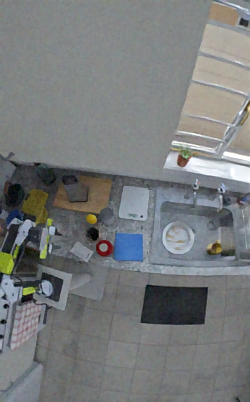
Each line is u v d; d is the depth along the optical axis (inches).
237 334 44.29
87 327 49.89
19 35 5.45
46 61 7.14
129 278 60.63
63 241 34.02
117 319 52.00
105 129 12.18
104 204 37.55
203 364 39.41
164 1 4.00
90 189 39.47
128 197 38.55
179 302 54.62
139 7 4.41
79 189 33.49
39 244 21.60
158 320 51.24
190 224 42.06
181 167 35.41
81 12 4.72
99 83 8.54
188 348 44.09
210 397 30.24
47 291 25.57
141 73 7.62
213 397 30.00
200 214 42.57
